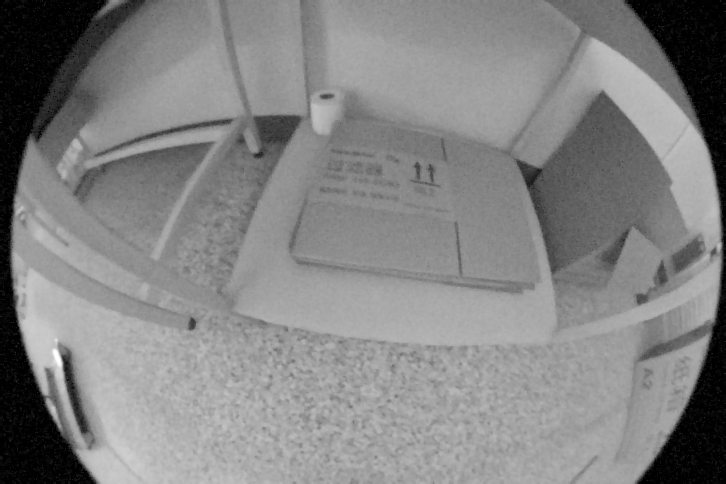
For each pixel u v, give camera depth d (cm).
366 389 45.1
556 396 42.9
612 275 31.9
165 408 32.9
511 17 24.6
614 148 27.8
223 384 41.0
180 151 75.5
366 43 42.5
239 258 39.9
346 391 44.5
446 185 44.7
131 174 68.9
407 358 49.0
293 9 29.0
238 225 60.7
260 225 43.5
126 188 64.6
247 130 61.1
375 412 42.7
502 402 43.7
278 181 49.0
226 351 45.0
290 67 49.6
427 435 40.2
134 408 28.2
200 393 38.4
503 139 63.0
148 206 61.0
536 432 37.8
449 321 38.1
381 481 33.6
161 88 44.6
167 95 48.8
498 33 30.8
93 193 61.9
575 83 32.0
